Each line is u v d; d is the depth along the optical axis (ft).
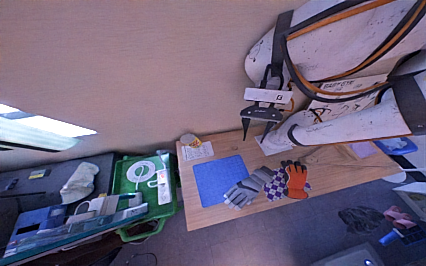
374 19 0.354
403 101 0.366
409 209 3.472
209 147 1.812
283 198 1.480
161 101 0.997
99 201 1.035
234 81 0.961
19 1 0.397
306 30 0.373
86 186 1.343
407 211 3.447
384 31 0.356
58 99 0.772
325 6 0.338
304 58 0.457
